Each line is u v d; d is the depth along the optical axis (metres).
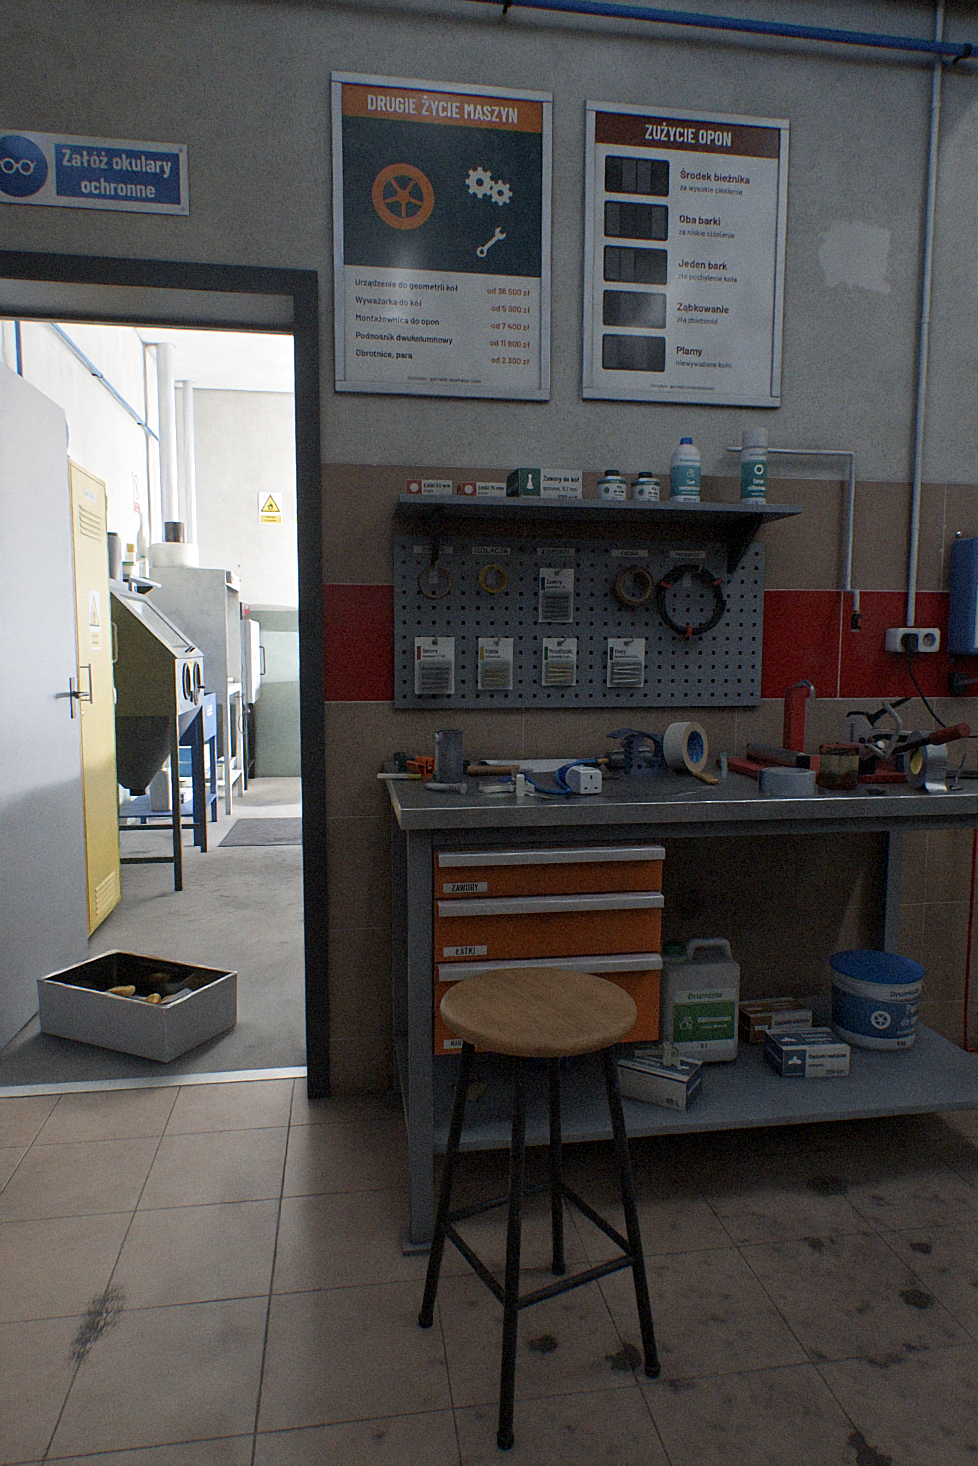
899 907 2.591
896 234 2.473
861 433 2.514
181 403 7.931
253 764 8.252
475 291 2.310
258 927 3.928
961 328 2.528
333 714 2.363
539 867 1.792
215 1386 1.498
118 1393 1.484
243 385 7.846
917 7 2.420
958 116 2.467
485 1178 2.085
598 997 1.531
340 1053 2.456
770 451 2.446
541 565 2.394
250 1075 2.574
